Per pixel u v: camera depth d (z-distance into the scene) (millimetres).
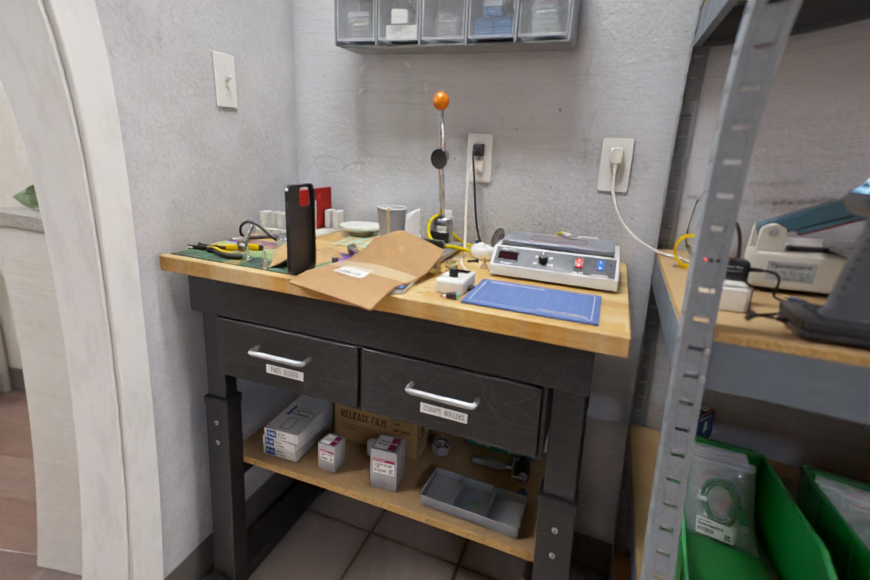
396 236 1101
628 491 1181
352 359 1012
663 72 1161
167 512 1268
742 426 1260
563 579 962
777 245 872
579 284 1012
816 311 696
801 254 863
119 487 1143
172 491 1272
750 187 1147
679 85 1155
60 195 1008
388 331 968
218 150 1270
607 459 1406
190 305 1244
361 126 1475
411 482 1221
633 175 1227
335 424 1373
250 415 1515
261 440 1361
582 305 897
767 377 672
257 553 1417
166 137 1127
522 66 1271
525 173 1323
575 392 851
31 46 939
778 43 598
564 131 1265
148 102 1079
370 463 1188
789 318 701
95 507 1184
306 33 1478
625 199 1245
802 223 867
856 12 1045
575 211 1295
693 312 684
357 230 1395
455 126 1367
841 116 1079
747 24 603
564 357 845
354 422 1347
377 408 1014
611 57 1193
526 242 1087
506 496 1178
